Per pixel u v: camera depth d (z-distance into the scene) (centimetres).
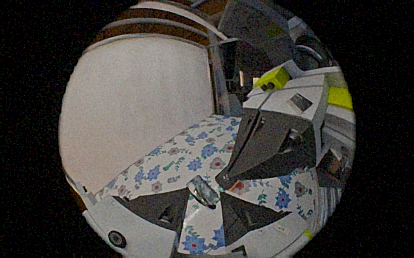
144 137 38.9
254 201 16.8
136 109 32.0
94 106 12.2
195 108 67.1
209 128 60.5
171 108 50.1
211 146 42.6
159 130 46.6
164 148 45.2
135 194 19.4
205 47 51.4
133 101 29.5
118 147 26.9
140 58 22.9
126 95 25.5
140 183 24.3
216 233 10.8
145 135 39.2
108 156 21.6
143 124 37.1
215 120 72.7
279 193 15.7
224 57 139.3
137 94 30.2
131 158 33.5
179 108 54.7
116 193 16.4
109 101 18.9
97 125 15.5
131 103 29.0
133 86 26.9
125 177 25.5
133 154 34.5
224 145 41.9
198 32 74.9
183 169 31.4
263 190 18.9
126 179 24.6
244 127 7.6
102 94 14.4
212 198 7.5
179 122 57.9
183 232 11.1
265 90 5.2
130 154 33.0
